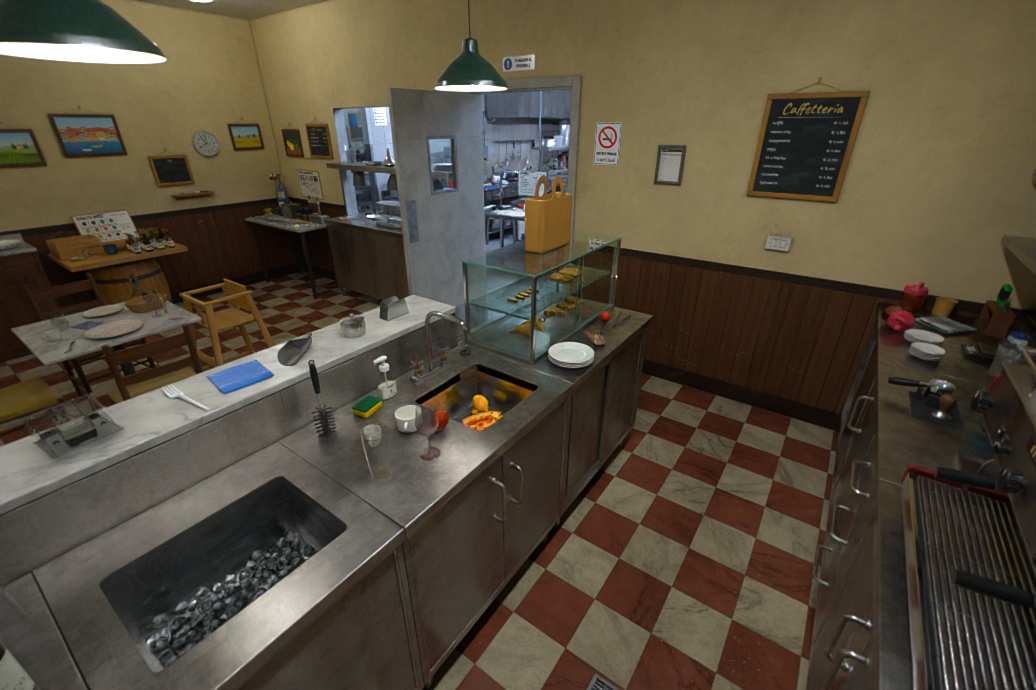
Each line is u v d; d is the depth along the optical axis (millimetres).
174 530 1177
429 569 1369
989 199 2238
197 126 4931
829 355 2892
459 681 1670
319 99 4859
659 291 3402
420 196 3547
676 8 2709
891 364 1944
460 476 1356
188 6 4496
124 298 4311
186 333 2449
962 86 2157
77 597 1010
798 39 2439
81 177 4298
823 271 2749
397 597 1273
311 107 4982
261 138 5461
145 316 2905
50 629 946
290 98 5139
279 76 5114
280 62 5017
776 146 2653
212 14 4789
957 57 2134
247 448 1431
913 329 2178
